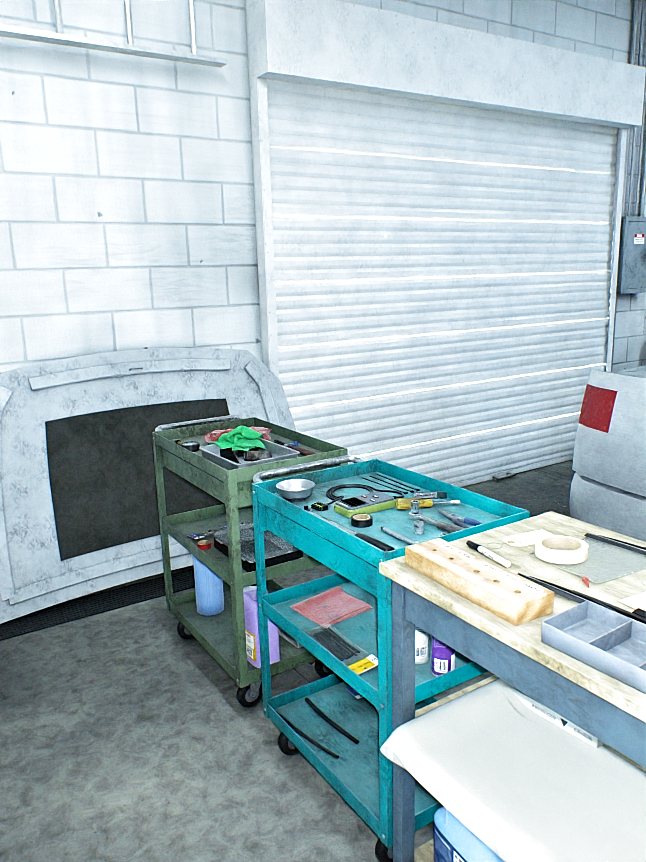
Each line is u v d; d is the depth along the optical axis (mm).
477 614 1183
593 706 1026
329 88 3704
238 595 2191
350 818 1871
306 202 3744
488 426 4752
